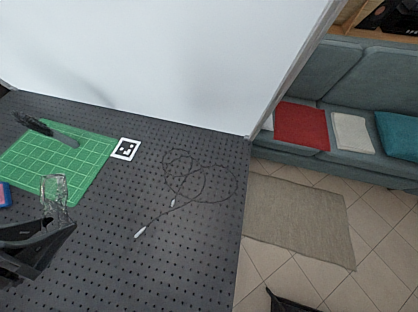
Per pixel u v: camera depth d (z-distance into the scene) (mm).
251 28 251
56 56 436
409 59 768
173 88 434
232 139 575
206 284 370
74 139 572
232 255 399
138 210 453
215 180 497
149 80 429
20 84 662
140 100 536
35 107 655
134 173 509
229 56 304
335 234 1086
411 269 992
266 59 291
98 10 287
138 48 341
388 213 1157
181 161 530
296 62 266
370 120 1051
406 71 805
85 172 508
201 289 366
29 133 585
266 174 1309
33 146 557
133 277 377
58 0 289
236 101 417
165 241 415
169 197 471
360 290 942
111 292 363
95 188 485
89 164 522
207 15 250
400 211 1164
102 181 496
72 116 630
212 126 574
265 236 1078
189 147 558
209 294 362
